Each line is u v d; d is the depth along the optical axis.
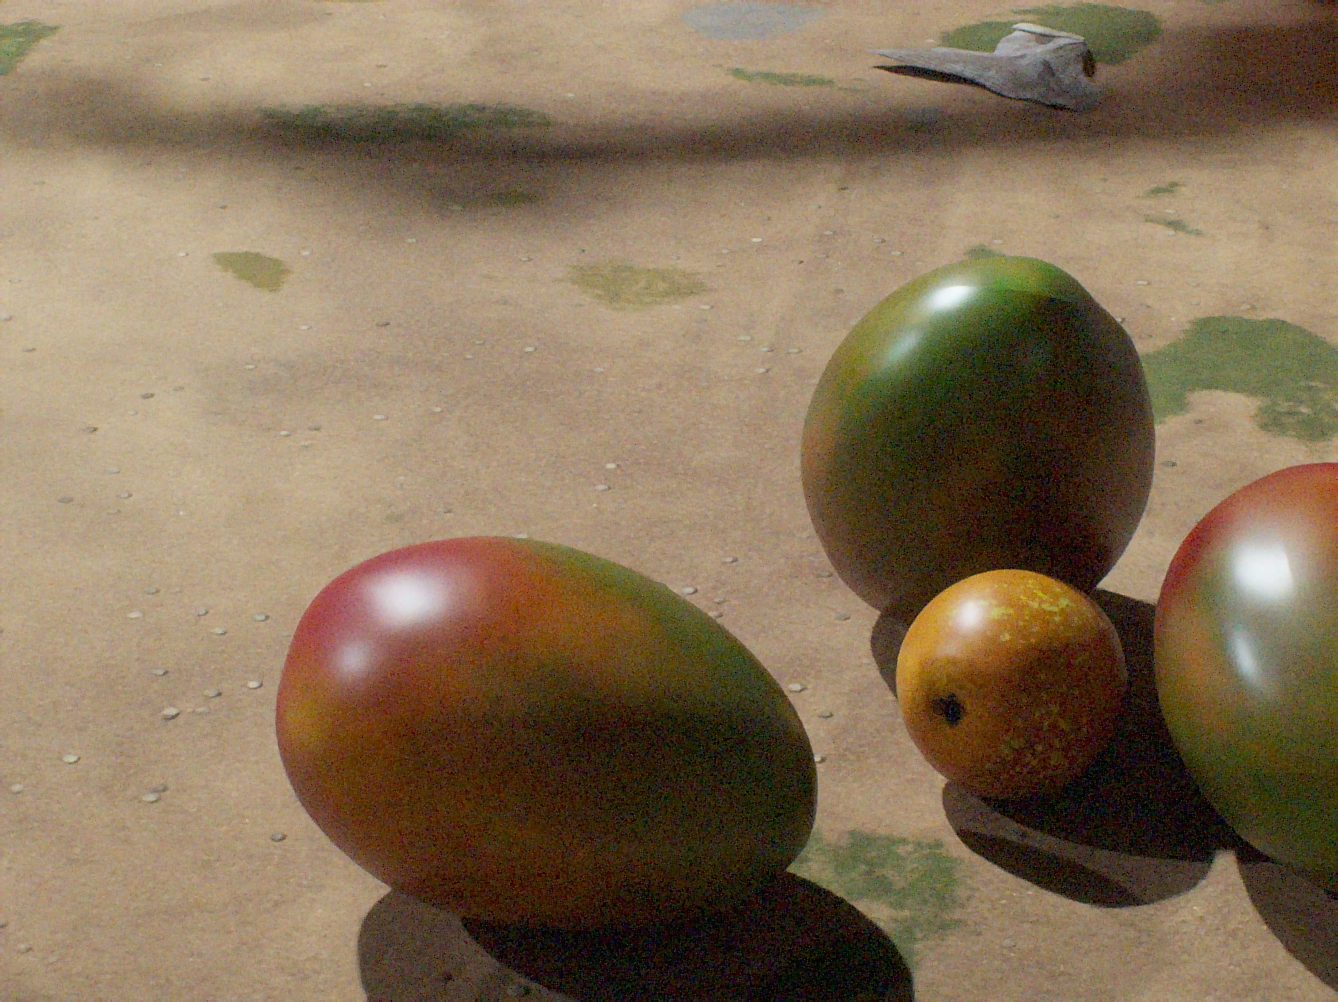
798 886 0.827
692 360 1.174
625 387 1.150
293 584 0.999
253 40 1.569
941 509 0.886
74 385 1.156
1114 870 0.833
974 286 0.876
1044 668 0.830
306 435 1.111
